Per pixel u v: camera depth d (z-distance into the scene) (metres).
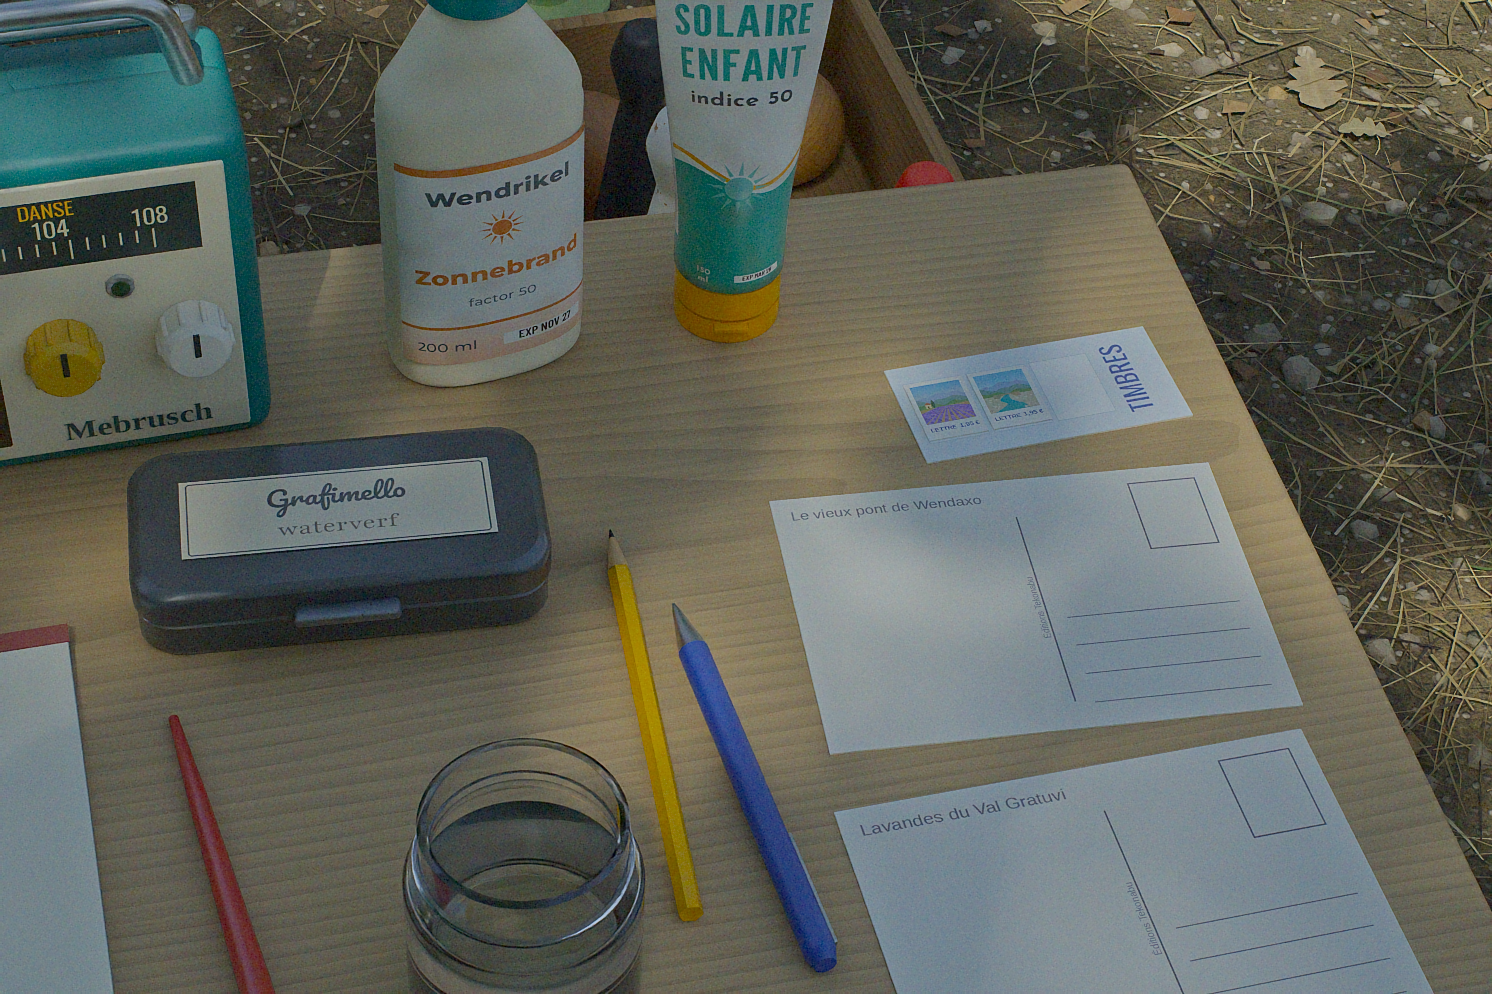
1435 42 1.955
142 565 0.849
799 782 0.842
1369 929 0.814
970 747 0.854
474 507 0.872
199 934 0.794
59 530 0.897
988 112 1.874
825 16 0.895
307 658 0.865
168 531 0.860
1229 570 0.908
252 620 0.854
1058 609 0.893
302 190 1.786
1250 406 1.695
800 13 0.892
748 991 0.790
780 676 0.870
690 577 0.896
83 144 0.835
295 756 0.839
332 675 0.861
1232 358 1.718
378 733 0.847
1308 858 0.830
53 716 0.837
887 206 1.025
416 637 0.873
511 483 0.880
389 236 0.907
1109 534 0.917
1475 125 1.895
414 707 0.854
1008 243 1.015
